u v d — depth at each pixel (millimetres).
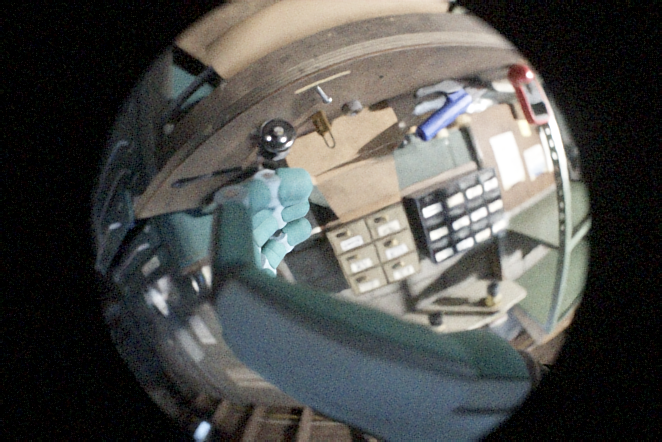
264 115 205
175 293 1017
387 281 670
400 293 863
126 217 245
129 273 376
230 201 58
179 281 978
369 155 483
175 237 349
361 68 175
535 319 477
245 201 62
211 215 510
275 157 258
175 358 1280
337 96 233
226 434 935
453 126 570
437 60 176
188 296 996
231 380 1189
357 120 315
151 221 317
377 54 152
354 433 909
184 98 231
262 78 199
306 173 84
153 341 1295
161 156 232
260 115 200
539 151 613
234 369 1124
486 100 372
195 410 1196
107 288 1011
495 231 594
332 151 335
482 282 779
